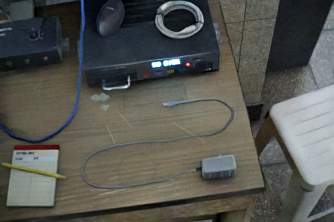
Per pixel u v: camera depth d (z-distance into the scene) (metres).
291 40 1.977
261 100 1.939
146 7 1.209
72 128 1.131
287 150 1.478
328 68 2.146
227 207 1.126
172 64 1.150
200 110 1.140
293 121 1.515
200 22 1.161
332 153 1.455
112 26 1.156
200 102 1.150
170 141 1.104
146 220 1.129
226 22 1.517
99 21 1.156
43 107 1.162
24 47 1.184
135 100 1.160
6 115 1.156
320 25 1.912
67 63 1.223
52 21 1.221
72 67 1.216
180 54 1.134
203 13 1.192
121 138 1.113
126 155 1.091
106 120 1.137
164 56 1.133
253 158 1.074
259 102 1.935
